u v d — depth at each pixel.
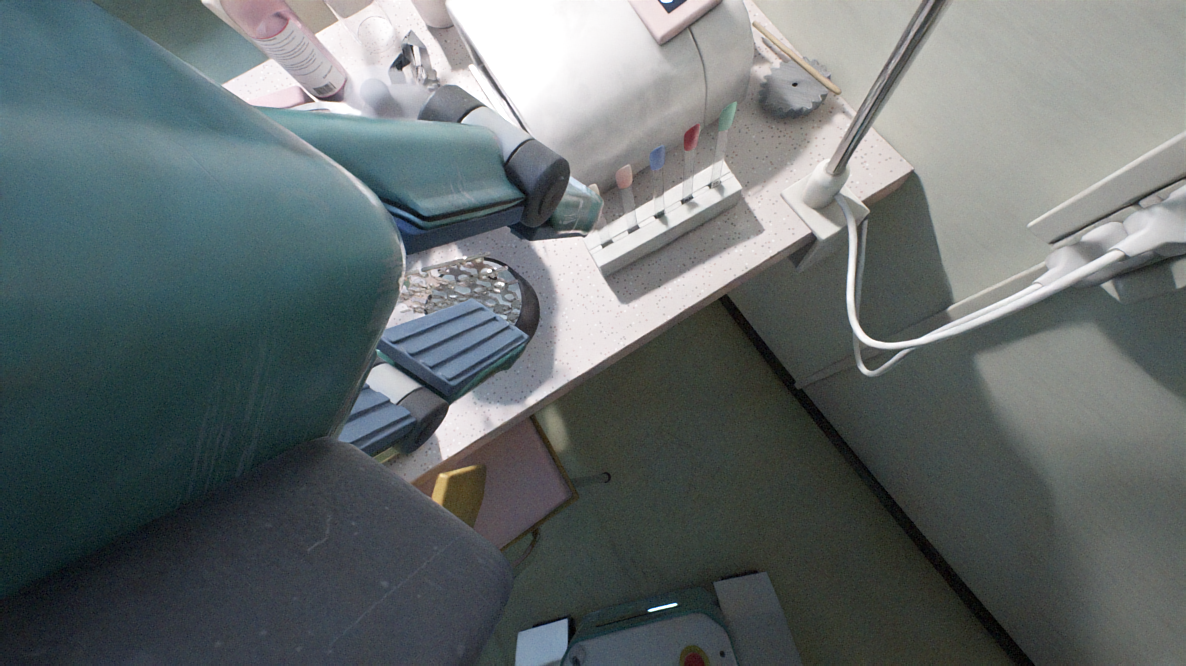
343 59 0.547
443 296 0.380
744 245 0.422
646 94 0.388
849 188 0.421
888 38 0.378
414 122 0.068
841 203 0.393
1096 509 0.494
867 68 0.407
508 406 0.418
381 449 0.098
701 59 0.390
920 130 0.395
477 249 0.465
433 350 0.120
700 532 1.042
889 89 0.295
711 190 0.408
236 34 1.625
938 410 0.612
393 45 0.542
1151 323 0.342
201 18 1.658
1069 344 0.399
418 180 0.064
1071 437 0.459
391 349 0.114
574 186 0.123
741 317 1.083
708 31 0.384
